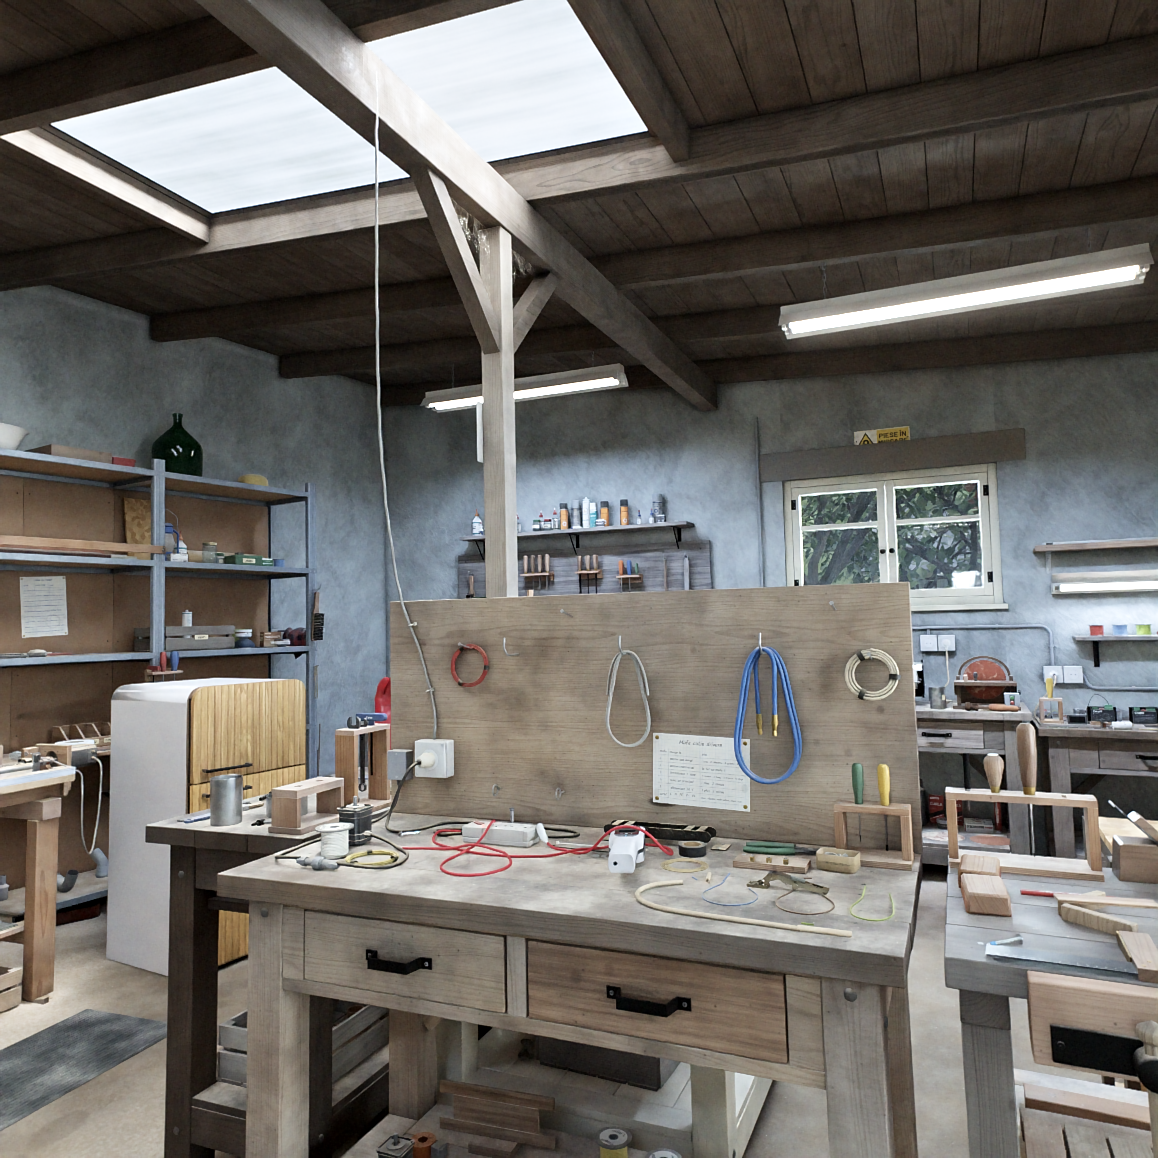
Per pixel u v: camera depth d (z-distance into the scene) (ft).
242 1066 7.026
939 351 15.995
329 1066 6.641
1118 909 4.432
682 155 9.159
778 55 8.018
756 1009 4.221
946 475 16.154
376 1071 7.178
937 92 8.296
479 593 19.728
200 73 7.861
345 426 20.109
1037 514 15.422
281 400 18.669
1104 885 4.822
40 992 10.583
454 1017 4.882
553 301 14.645
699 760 6.082
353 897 5.019
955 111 8.225
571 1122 6.704
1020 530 15.515
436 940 4.943
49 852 10.734
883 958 3.879
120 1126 7.846
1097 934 4.091
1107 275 10.097
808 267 12.841
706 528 17.788
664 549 18.022
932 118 8.302
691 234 11.843
